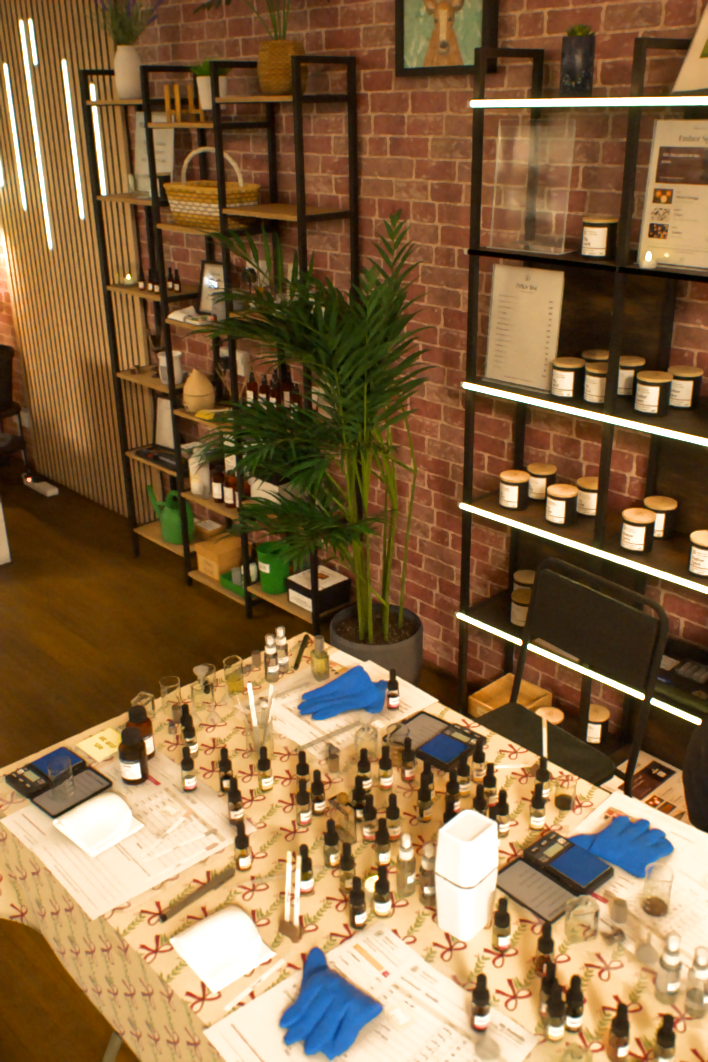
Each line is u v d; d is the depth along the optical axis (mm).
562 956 1399
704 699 2491
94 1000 1635
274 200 3436
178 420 3905
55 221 4568
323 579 3669
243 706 1987
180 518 4179
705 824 2185
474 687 3389
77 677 3520
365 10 2937
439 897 1423
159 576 4262
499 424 3002
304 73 3049
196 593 4108
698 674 2598
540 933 1438
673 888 1512
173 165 3839
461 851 1363
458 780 1764
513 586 3009
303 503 3091
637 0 2334
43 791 1743
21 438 5438
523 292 2585
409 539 3443
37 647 3720
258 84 3363
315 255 3391
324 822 1667
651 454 2605
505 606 3006
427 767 1675
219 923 1433
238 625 3851
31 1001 2249
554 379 2527
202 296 3781
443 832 1378
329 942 1429
